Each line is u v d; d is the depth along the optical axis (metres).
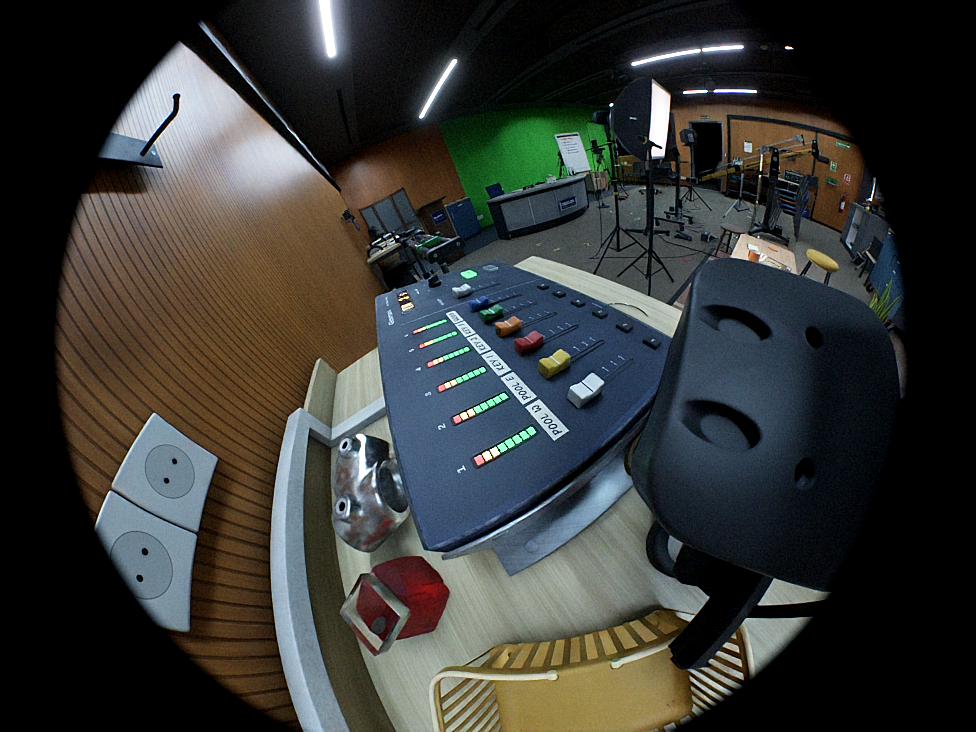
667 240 1.983
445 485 0.103
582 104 3.471
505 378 0.164
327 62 0.563
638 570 0.086
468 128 3.371
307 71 0.539
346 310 0.814
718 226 1.864
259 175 0.384
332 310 0.665
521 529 0.137
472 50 1.046
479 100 2.569
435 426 0.136
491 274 0.370
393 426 0.139
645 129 0.767
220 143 0.173
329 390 0.372
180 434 0.074
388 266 3.418
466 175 3.993
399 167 3.329
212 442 0.111
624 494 0.135
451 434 0.130
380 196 3.491
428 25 0.575
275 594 0.061
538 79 2.003
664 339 0.170
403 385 0.171
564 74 1.826
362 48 0.600
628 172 5.240
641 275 1.679
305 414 0.249
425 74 1.330
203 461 0.087
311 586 0.094
